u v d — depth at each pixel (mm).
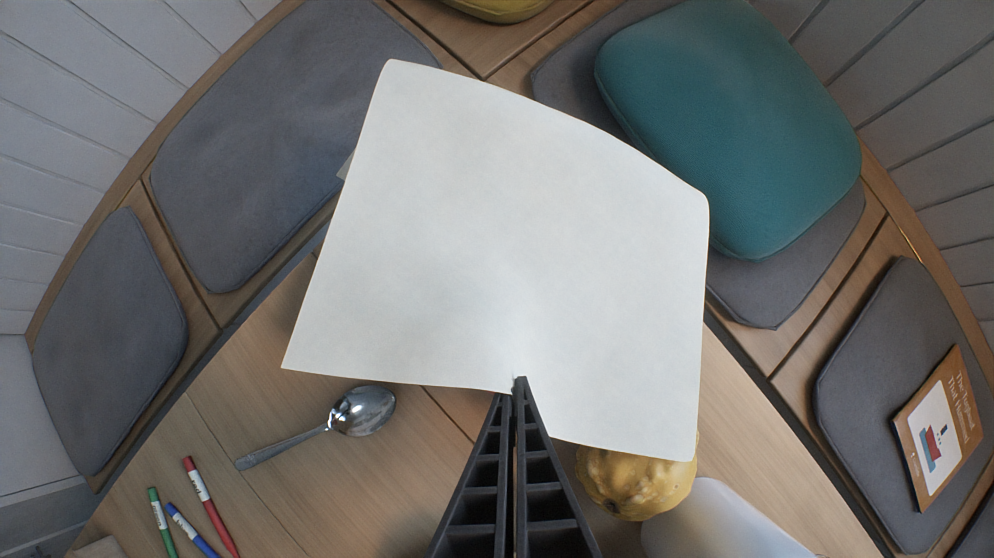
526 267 222
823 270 507
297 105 565
